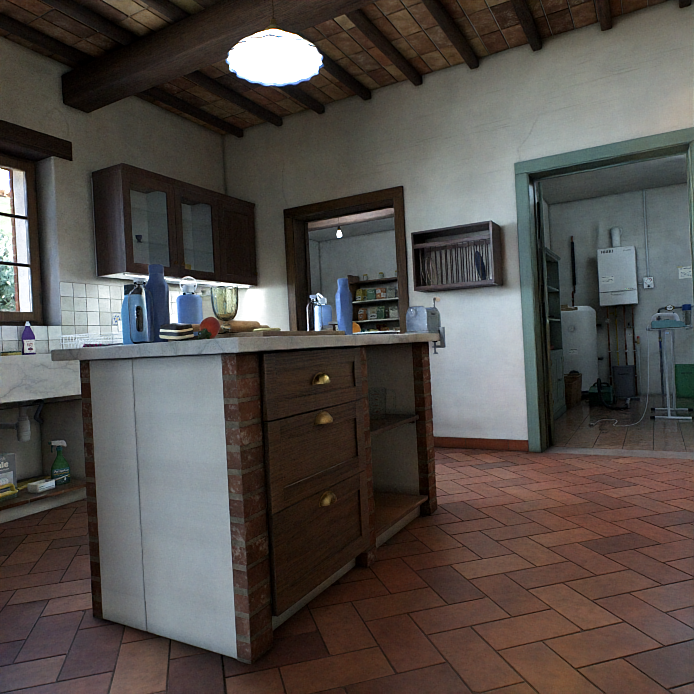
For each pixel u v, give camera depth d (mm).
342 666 1487
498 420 4202
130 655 1594
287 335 1705
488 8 3574
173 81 4311
